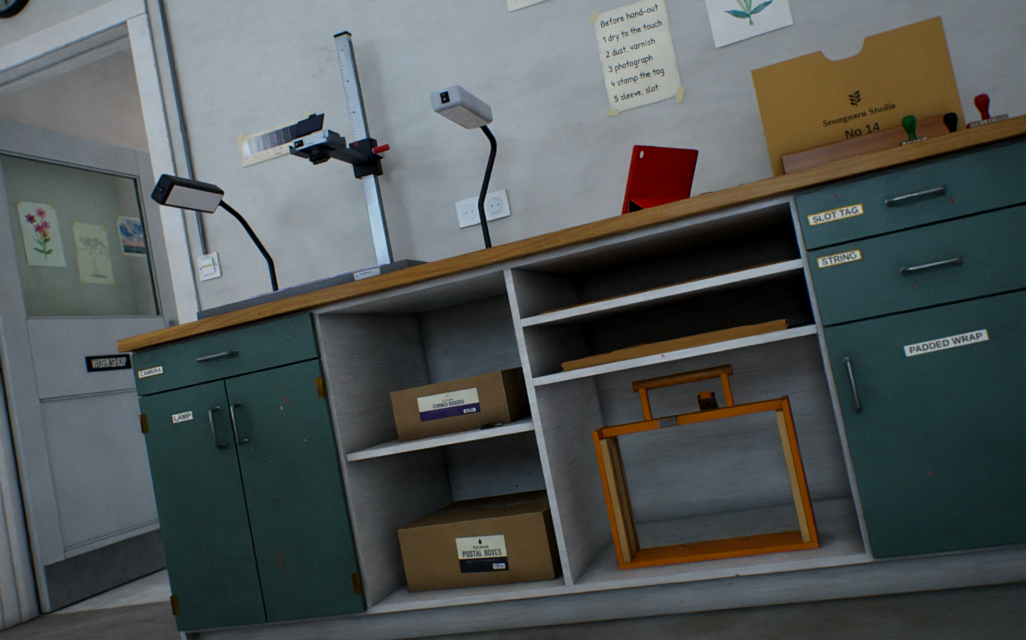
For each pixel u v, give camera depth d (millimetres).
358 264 2806
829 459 2322
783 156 2092
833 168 1721
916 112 2015
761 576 1855
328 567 2133
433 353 2704
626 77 2509
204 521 2255
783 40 2367
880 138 2020
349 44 2688
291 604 2169
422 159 2728
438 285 2055
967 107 2220
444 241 2706
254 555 2205
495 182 2648
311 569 2149
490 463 2643
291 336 2163
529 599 2029
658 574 1895
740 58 2405
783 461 2361
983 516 1657
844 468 2309
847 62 2064
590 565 2096
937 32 2000
